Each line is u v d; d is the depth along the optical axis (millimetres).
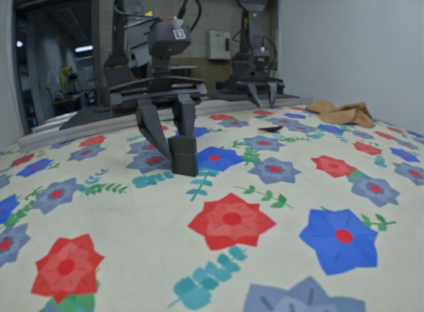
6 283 74
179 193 225
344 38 680
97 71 1659
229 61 2432
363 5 523
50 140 396
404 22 402
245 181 248
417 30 369
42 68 2330
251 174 265
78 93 3837
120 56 514
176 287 115
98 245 143
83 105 4248
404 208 167
